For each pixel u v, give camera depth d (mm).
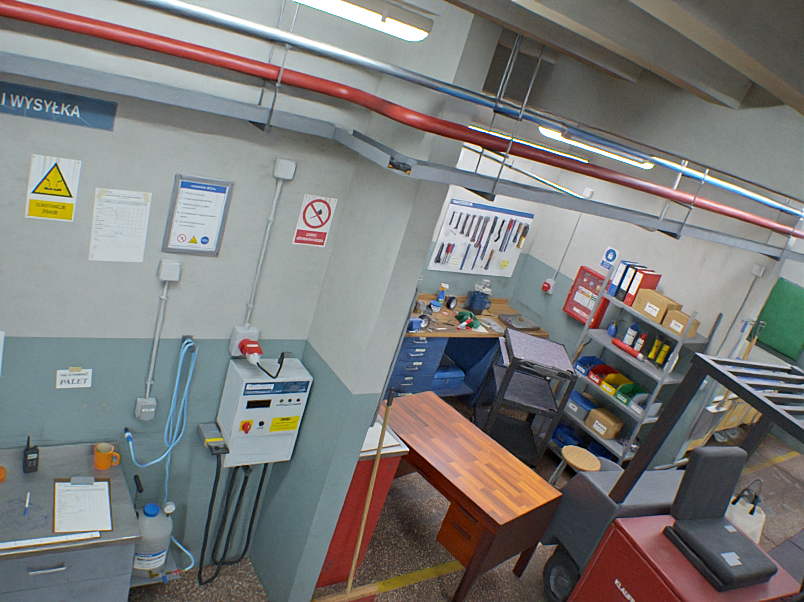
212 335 2819
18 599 2237
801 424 2672
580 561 3718
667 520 3668
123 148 2253
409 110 2189
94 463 2649
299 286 2956
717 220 4983
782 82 1341
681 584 3119
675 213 5293
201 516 3272
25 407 2478
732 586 3166
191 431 2991
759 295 4681
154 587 3200
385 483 3441
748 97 2065
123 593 2512
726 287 4901
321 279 3007
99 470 2648
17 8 1763
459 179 2325
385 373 2809
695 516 3504
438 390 5972
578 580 3781
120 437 2790
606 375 5601
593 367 5511
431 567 4003
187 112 2321
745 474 6718
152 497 3040
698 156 2214
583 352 6020
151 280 2544
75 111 2104
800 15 1224
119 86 2007
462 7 1972
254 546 3546
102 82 1973
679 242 5254
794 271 7972
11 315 2290
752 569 3188
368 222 2720
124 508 2497
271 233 2750
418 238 2559
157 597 3148
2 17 1857
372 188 2706
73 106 2093
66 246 2295
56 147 2124
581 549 3727
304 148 2652
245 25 1711
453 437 4153
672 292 5289
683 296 5205
